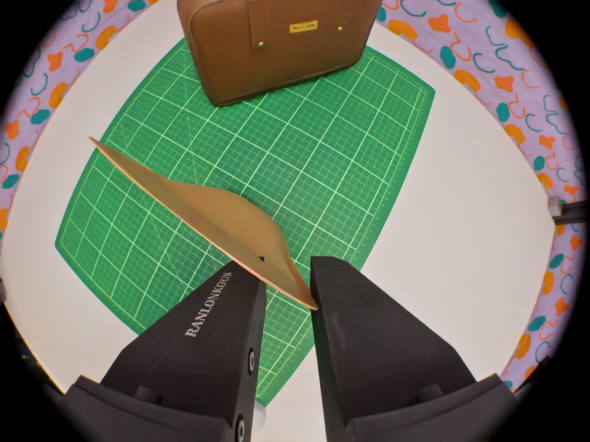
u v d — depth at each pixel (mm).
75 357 229
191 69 281
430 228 275
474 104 304
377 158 278
